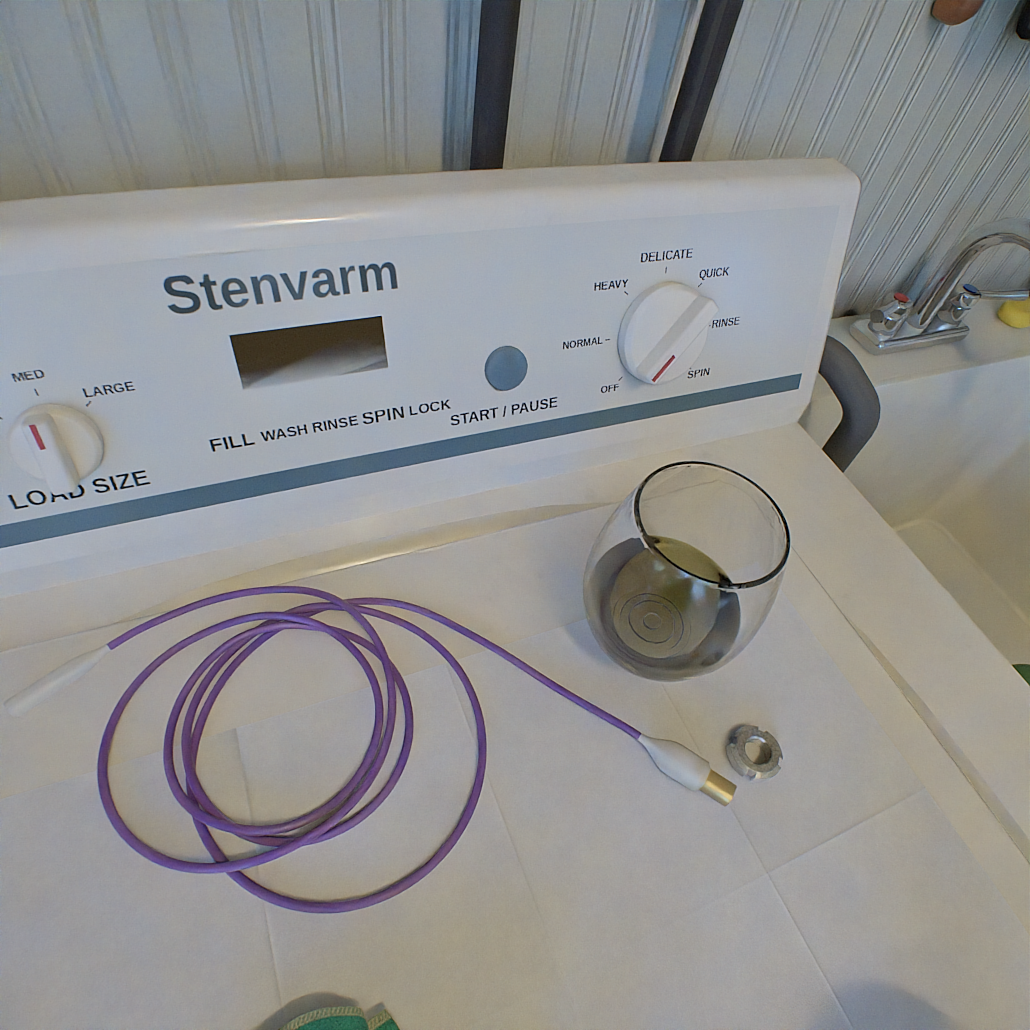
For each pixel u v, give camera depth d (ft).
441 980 0.794
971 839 0.987
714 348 1.357
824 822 0.978
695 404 1.416
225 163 1.239
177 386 0.980
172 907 0.805
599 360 1.260
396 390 1.126
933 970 0.863
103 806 0.858
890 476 2.682
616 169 1.156
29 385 0.899
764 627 1.192
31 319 0.861
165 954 0.773
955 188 2.081
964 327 2.305
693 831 0.947
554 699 1.053
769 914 0.887
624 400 1.334
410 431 1.177
